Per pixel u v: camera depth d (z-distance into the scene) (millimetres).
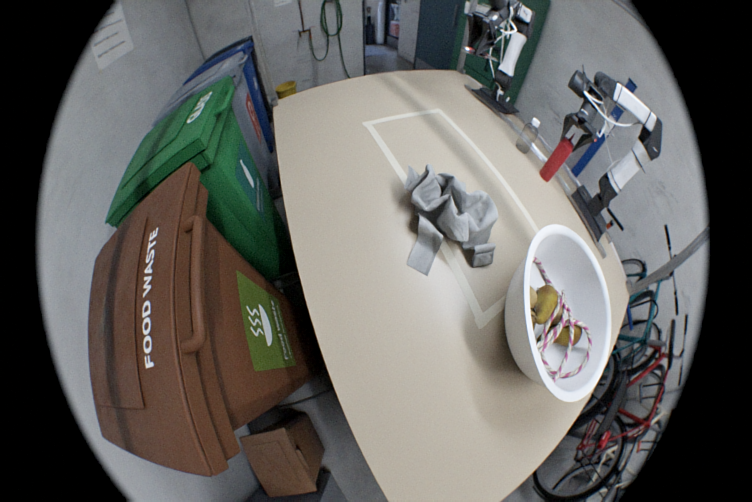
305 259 407
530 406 259
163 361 128
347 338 342
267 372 389
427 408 285
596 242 417
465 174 516
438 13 1517
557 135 1225
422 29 1920
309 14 1418
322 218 450
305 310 1099
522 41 427
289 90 1890
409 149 553
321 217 451
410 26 2319
